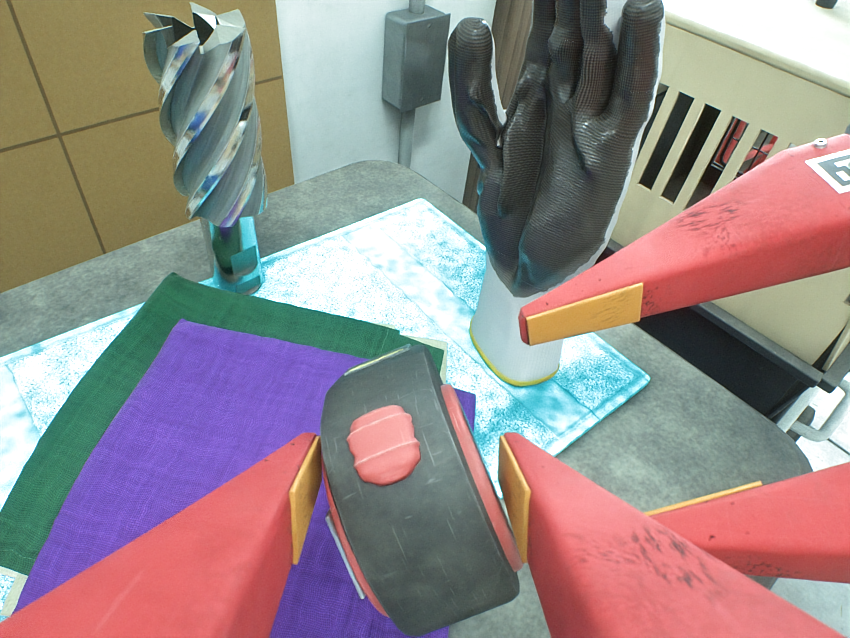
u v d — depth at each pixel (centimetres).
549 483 12.4
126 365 31.4
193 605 8.1
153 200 66.9
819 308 45.9
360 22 74.8
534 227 27.7
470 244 44.5
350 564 13.9
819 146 19.0
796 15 48.7
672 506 13.4
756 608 8.0
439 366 35.2
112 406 29.9
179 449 28.7
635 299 18.0
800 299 46.7
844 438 121.7
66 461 27.8
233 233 34.7
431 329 38.1
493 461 31.8
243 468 28.3
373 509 13.3
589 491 12.0
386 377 15.8
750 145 45.3
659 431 34.7
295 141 79.2
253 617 9.3
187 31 28.6
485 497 13.7
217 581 8.7
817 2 51.6
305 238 43.9
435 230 45.3
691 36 45.4
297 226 44.8
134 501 26.7
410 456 13.1
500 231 31.0
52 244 61.9
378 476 13.0
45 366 33.4
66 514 26.0
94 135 58.9
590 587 8.7
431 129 96.0
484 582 13.8
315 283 40.1
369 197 48.3
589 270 18.4
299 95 75.3
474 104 27.2
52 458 27.9
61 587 8.5
